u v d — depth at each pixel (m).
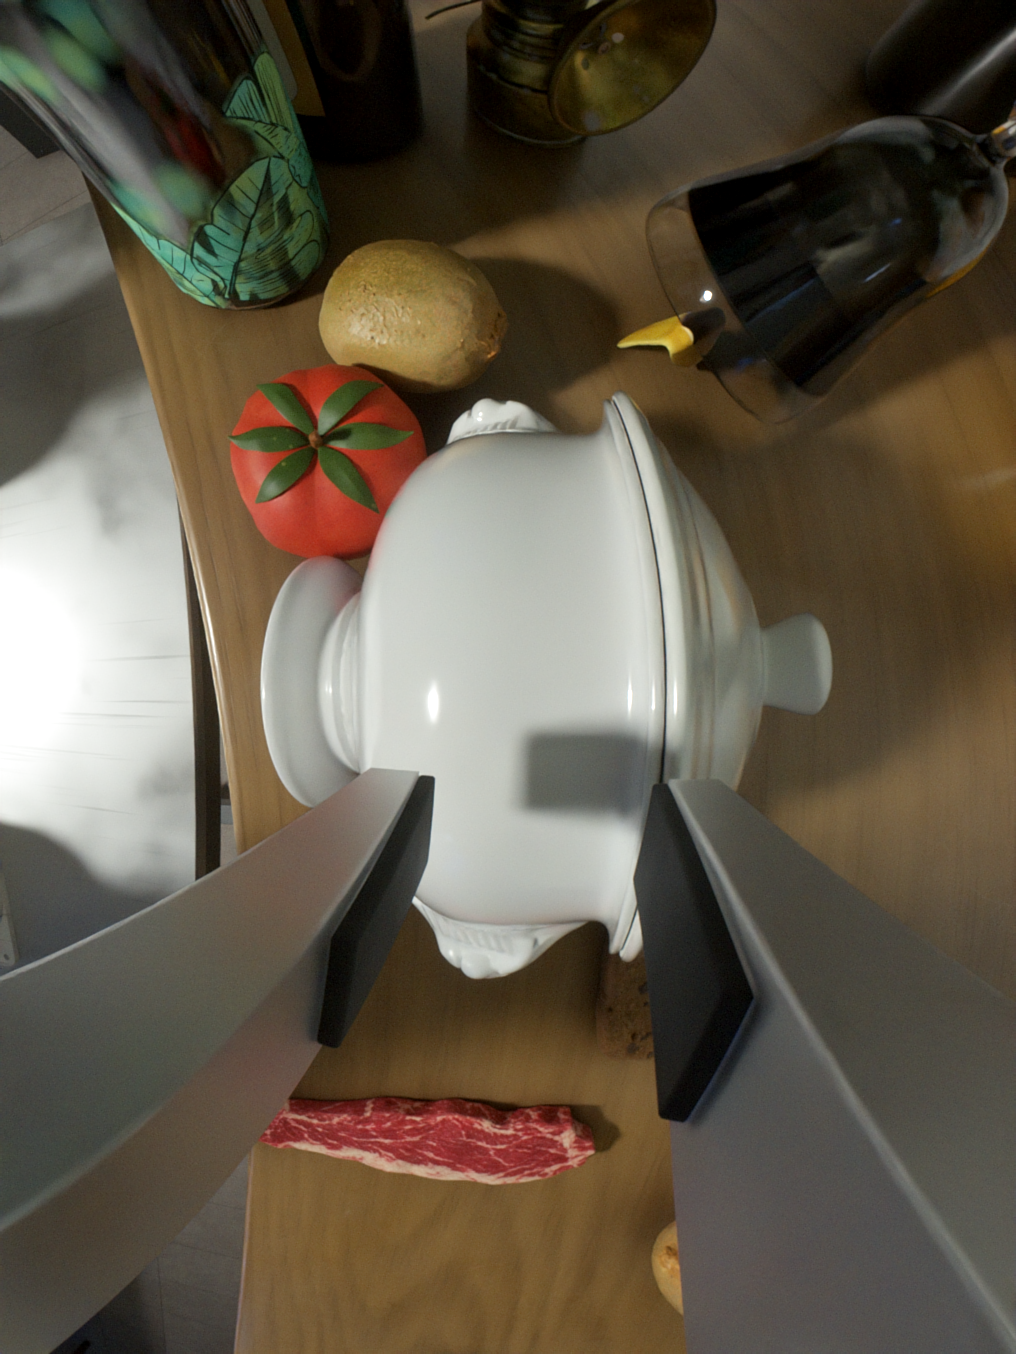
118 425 0.307
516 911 0.058
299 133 0.102
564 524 0.054
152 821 0.293
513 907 0.058
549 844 0.051
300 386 0.127
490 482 0.065
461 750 0.060
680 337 0.064
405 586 0.073
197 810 0.278
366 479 0.115
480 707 0.058
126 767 0.303
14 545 0.352
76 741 0.324
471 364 0.103
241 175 0.104
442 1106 0.110
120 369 0.305
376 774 0.053
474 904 0.063
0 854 0.359
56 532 0.333
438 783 0.063
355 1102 0.132
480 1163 0.090
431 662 0.065
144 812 0.296
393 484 0.113
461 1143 0.097
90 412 0.318
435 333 0.102
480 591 0.061
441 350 0.104
